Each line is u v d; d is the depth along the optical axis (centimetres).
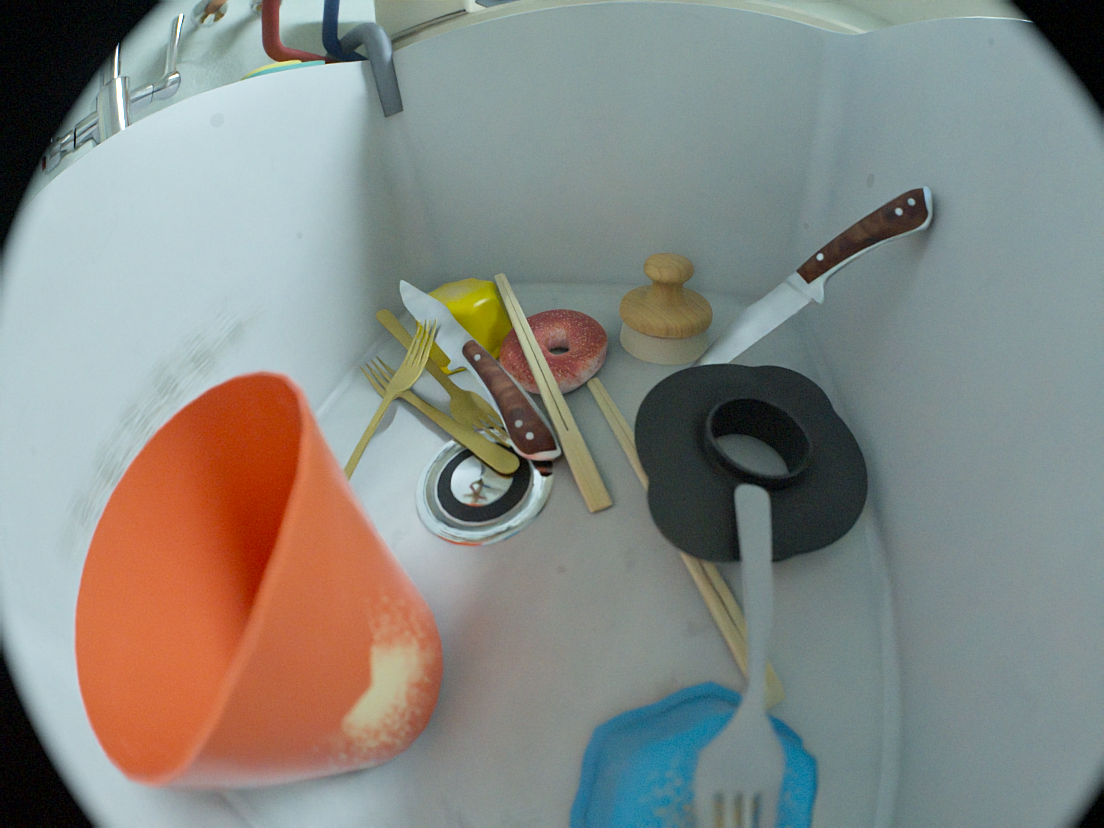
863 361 22.0
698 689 14.2
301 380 26.3
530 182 31.8
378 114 25.4
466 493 22.2
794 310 20.3
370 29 17.2
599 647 16.3
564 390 27.1
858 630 15.1
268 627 5.0
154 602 8.2
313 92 17.1
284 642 5.4
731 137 24.9
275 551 15.8
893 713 11.5
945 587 11.4
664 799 8.2
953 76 5.5
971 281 10.4
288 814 9.0
